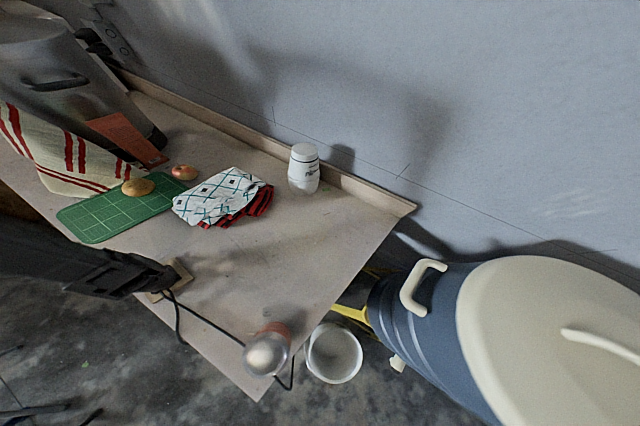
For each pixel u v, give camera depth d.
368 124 0.384
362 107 0.360
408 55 0.261
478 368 0.224
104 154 0.471
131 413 0.823
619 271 0.356
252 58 0.402
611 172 0.249
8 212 1.143
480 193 0.377
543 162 0.280
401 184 0.474
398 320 0.416
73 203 0.482
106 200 0.493
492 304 0.255
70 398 0.831
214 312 0.374
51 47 0.340
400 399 0.939
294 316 0.384
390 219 0.556
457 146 0.326
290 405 0.887
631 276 0.352
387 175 0.474
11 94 0.355
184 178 0.533
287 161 0.638
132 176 0.521
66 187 0.488
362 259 0.472
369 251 0.487
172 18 0.428
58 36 0.346
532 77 0.218
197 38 0.437
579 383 0.206
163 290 0.378
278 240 0.479
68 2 0.596
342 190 0.602
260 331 0.299
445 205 0.453
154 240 0.447
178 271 0.402
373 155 0.444
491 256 0.517
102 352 0.929
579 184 0.278
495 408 0.211
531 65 0.212
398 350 0.444
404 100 0.311
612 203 0.276
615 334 0.240
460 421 0.914
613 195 0.268
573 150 0.251
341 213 0.550
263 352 0.259
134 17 0.492
